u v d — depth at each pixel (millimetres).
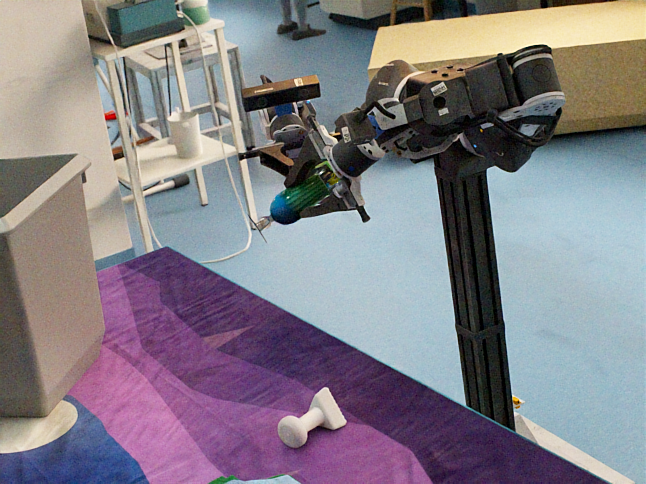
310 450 2069
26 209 2172
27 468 2142
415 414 2120
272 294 4649
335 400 2202
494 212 5021
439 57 5567
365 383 2239
